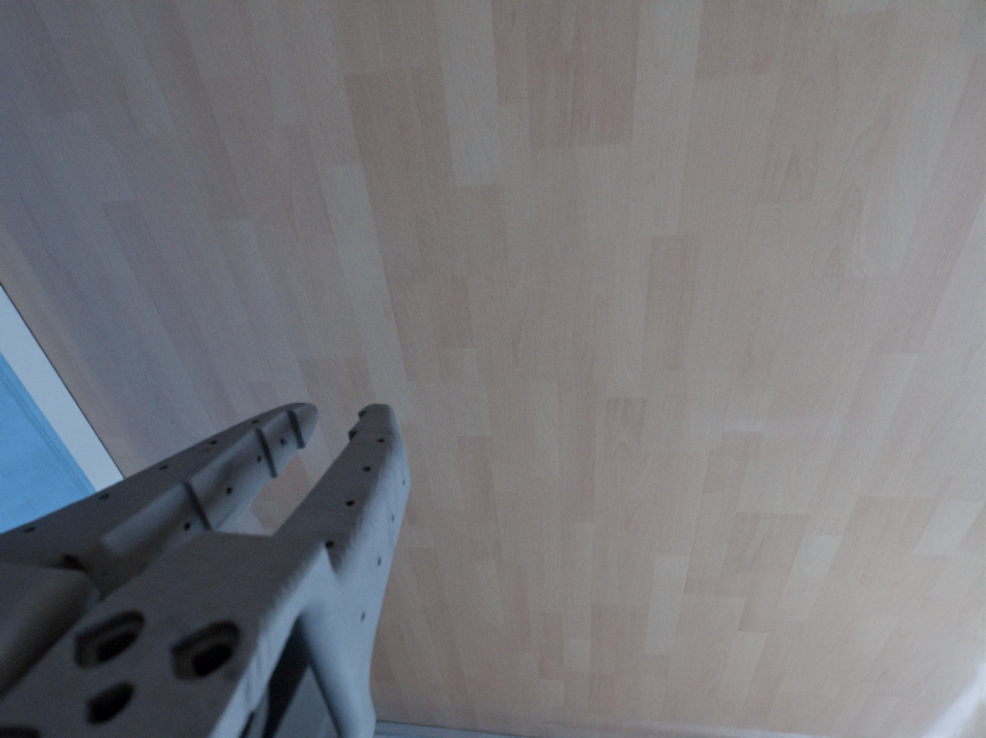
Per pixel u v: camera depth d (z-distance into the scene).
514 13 0.180
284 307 0.259
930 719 0.377
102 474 0.335
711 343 0.238
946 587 0.302
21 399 0.285
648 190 0.206
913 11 0.165
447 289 0.242
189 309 0.268
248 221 0.237
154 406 0.310
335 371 0.277
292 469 0.324
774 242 0.210
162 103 0.213
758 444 0.265
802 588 0.320
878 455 0.259
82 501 0.079
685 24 0.175
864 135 0.186
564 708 0.443
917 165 0.188
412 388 0.276
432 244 0.230
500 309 0.243
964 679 0.347
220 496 0.092
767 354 0.237
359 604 0.067
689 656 0.376
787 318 0.227
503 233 0.223
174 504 0.083
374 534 0.075
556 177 0.208
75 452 0.317
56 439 0.304
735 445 0.268
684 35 0.177
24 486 0.286
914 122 0.181
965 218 0.196
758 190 0.200
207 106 0.211
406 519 0.336
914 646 0.335
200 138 0.219
